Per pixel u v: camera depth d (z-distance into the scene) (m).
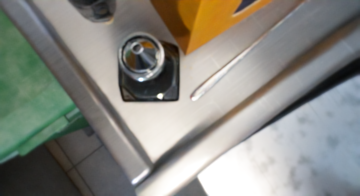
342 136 0.350
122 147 0.239
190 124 0.263
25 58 0.506
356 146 0.349
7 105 0.497
